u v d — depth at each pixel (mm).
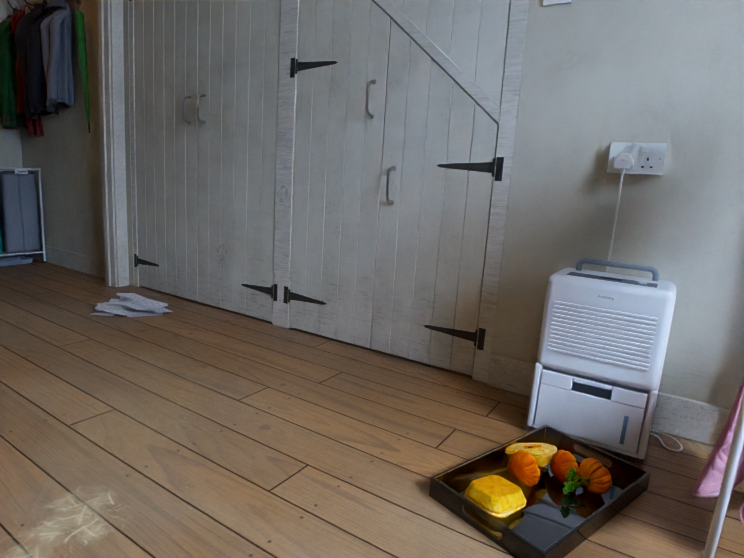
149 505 992
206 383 1607
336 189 2006
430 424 1422
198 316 2366
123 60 2678
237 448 1231
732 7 1229
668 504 1093
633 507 1078
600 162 1456
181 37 2403
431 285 1826
